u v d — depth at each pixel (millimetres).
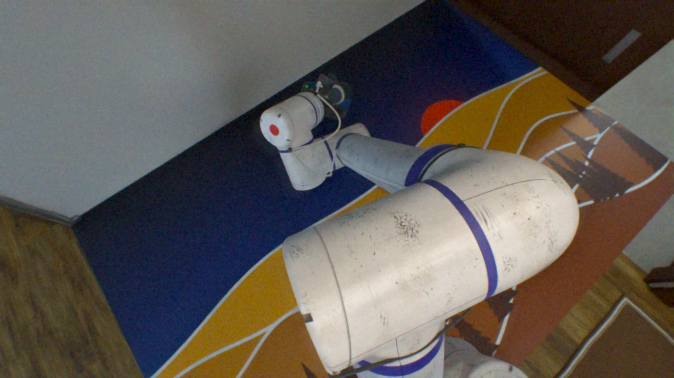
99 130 856
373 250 213
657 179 1067
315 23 1084
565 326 1630
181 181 1089
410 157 405
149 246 1001
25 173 812
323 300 200
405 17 1385
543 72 1254
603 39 1152
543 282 942
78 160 884
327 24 1126
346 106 894
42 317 1682
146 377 859
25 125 725
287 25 1009
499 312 911
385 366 263
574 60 1275
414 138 1143
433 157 337
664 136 2064
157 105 917
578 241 988
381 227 224
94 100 785
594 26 1150
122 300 938
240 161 1116
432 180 260
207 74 950
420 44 1321
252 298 935
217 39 882
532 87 1226
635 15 1040
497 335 888
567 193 237
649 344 1588
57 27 626
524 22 1341
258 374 858
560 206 228
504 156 266
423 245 213
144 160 1047
